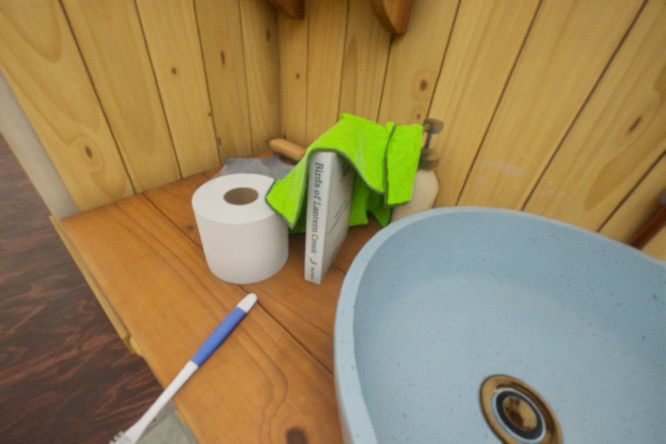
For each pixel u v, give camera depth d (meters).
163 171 0.527
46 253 1.399
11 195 1.743
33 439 0.836
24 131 0.375
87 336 1.089
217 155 0.596
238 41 0.522
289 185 0.312
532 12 0.321
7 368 0.981
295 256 0.412
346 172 0.336
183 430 0.879
